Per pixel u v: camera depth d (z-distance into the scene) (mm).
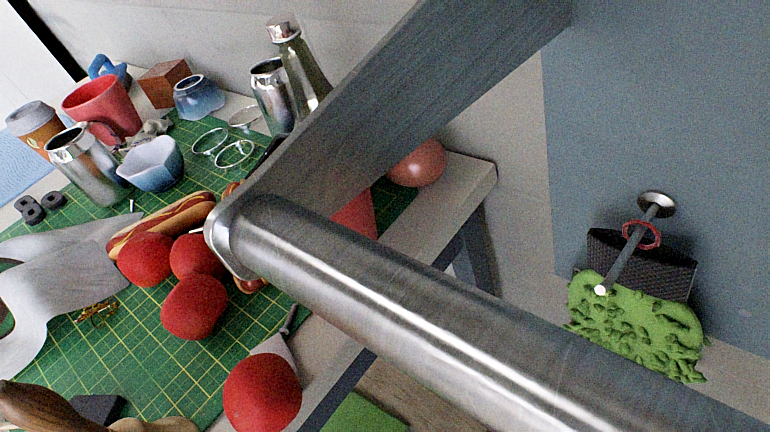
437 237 494
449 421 1018
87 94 872
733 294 434
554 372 105
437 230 494
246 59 774
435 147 511
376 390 1115
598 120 398
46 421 300
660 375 105
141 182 664
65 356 516
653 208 410
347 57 594
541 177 519
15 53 1385
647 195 415
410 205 532
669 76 335
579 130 418
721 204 378
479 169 540
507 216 610
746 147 334
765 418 558
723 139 341
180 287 450
